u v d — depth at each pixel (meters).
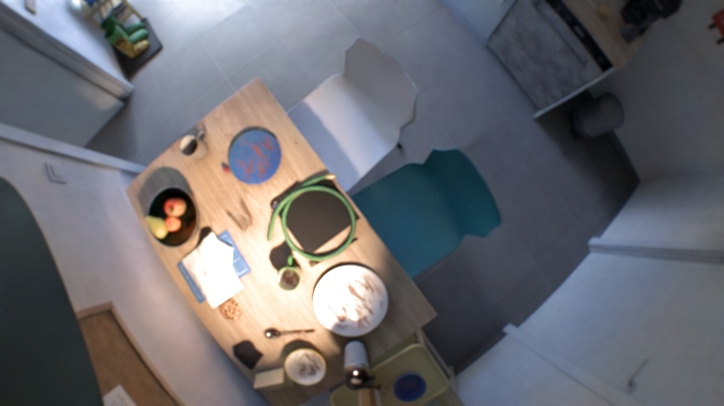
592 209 1.887
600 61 1.152
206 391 0.859
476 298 1.833
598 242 1.757
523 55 1.643
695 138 1.166
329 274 1.088
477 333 1.813
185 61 1.963
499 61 1.975
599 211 1.886
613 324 1.156
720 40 0.680
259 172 1.133
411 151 1.911
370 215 1.418
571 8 1.083
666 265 1.106
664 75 1.190
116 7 1.794
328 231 1.118
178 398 0.702
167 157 1.142
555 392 1.047
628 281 1.298
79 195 0.870
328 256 1.089
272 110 1.160
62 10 1.268
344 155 1.444
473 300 1.832
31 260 0.128
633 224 1.566
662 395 0.608
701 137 1.114
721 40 0.674
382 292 1.086
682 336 0.721
